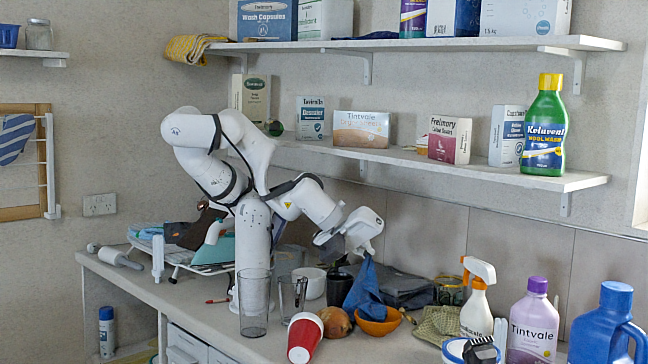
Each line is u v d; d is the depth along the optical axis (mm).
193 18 2318
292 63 2178
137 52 2181
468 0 1428
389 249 1914
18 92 1923
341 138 1755
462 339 1269
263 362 1370
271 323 1569
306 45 1748
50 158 1959
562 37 1208
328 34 1797
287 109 2222
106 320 2164
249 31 2073
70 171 2076
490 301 1666
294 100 2189
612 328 1131
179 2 2267
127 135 2201
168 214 2369
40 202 2010
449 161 1474
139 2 2158
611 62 1386
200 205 2414
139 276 1890
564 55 1351
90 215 2124
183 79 2327
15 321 2022
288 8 1971
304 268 1808
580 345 1173
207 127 1453
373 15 1884
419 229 1820
